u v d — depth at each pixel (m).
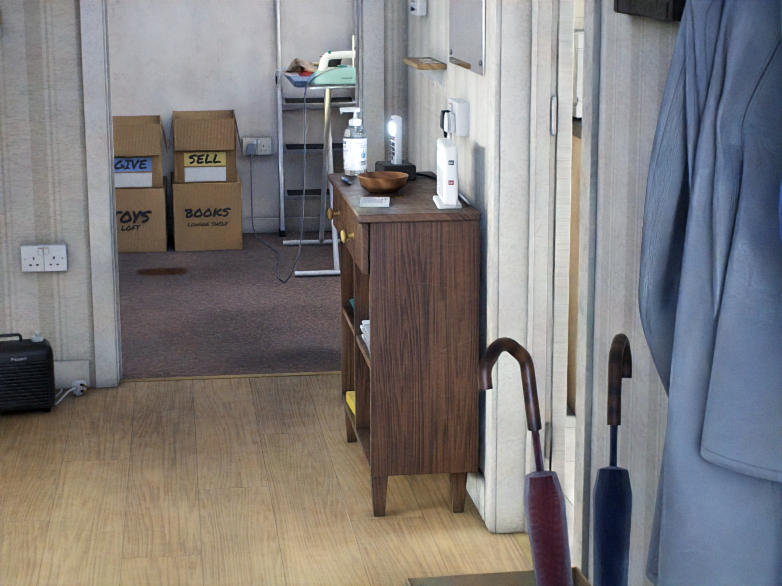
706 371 2.039
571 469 4.590
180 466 4.631
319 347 5.997
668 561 2.077
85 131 5.278
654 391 2.675
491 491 4.071
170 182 8.299
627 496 2.560
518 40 3.836
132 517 4.218
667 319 2.187
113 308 5.411
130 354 5.905
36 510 4.274
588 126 2.991
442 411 4.146
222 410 5.188
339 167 8.396
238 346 6.017
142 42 8.135
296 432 4.950
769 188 1.938
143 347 6.007
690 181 2.007
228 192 7.875
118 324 5.511
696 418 2.034
